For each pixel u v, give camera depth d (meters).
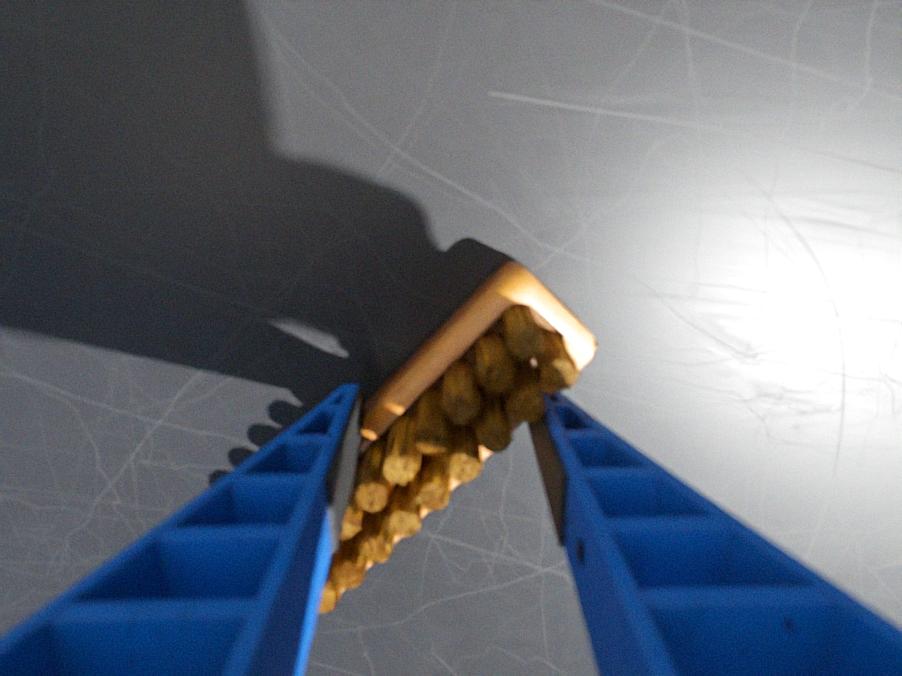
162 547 0.087
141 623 0.072
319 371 0.156
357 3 0.130
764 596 0.074
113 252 0.146
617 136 0.139
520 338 0.118
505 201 0.143
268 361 0.155
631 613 0.071
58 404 0.158
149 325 0.152
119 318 0.151
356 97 0.136
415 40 0.132
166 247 0.146
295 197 0.142
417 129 0.138
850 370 0.158
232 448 0.163
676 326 0.154
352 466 0.127
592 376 0.158
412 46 0.133
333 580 0.139
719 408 0.161
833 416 0.162
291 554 0.082
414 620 0.181
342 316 0.152
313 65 0.134
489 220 0.145
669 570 0.090
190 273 0.148
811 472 0.167
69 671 0.074
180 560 0.088
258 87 0.135
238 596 0.090
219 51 0.132
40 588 0.176
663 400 0.160
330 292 0.150
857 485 0.169
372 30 0.131
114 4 0.129
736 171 0.142
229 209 0.143
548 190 0.143
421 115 0.137
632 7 0.131
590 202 0.144
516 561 0.175
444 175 0.141
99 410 0.159
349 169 0.140
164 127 0.137
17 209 0.142
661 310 0.152
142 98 0.135
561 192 0.143
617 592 0.075
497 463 0.165
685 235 0.146
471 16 0.131
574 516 0.100
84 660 0.073
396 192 0.142
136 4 0.129
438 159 0.140
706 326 0.154
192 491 0.167
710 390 0.159
